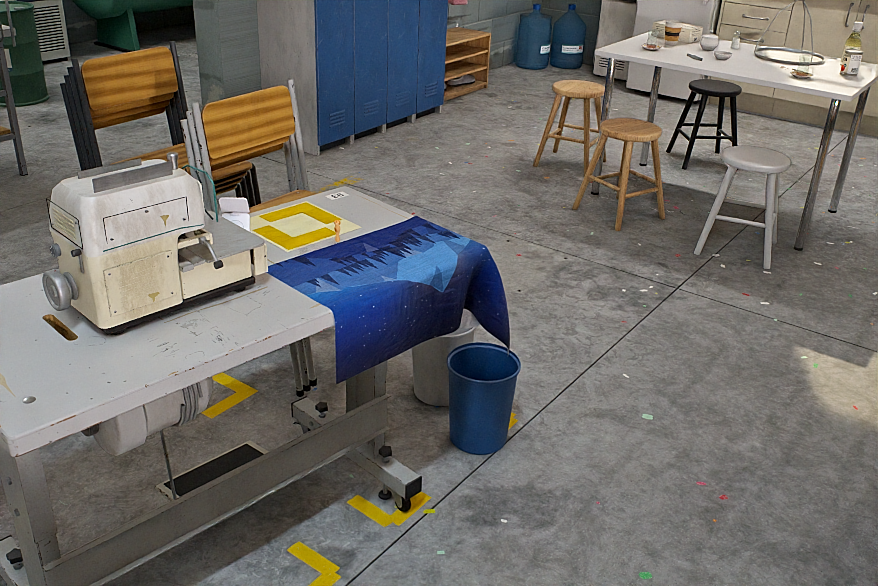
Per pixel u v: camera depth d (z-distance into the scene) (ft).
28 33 17.987
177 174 5.588
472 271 6.892
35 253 12.199
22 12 17.726
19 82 18.165
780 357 10.496
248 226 6.813
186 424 8.860
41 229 12.918
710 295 11.875
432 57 18.189
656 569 7.343
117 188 5.335
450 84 20.569
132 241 5.389
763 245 13.448
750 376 10.091
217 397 9.300
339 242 6.950
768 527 7.853
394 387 9.601
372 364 6.430
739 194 15.391
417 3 17.238
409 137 17.537
